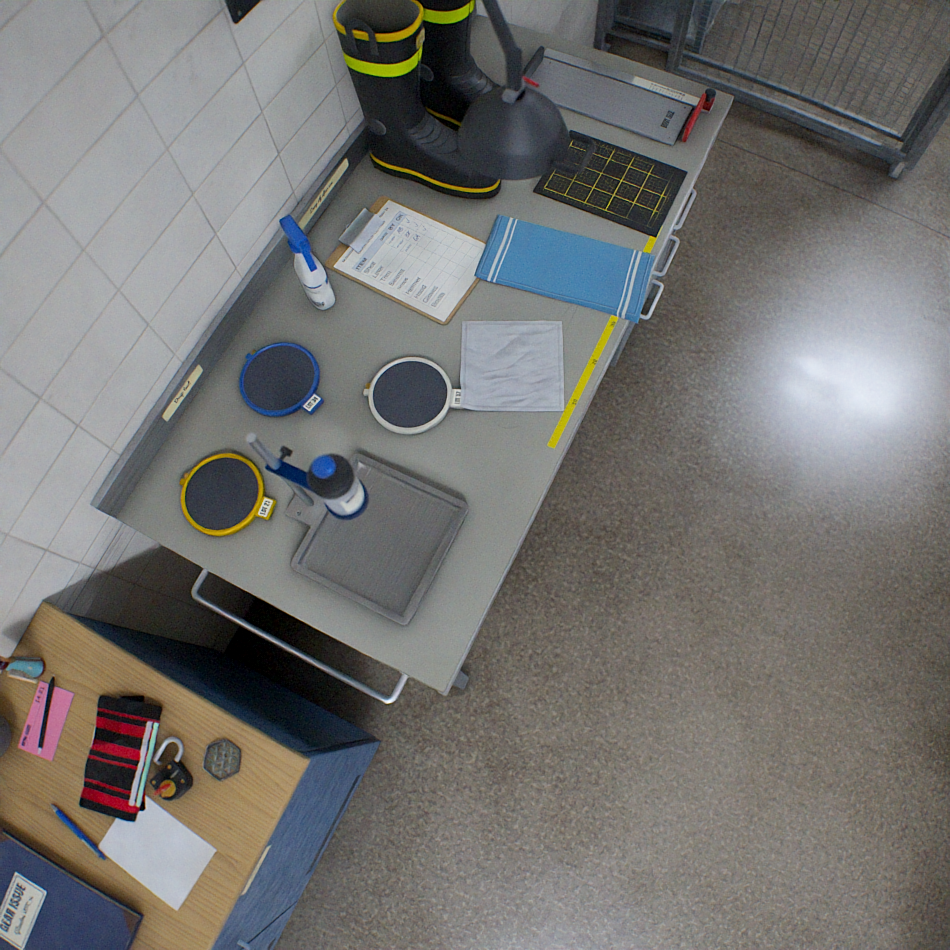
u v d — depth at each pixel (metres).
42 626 1.177
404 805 1.930
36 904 0.998
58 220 0.902
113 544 1.345
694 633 2.075
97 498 1.224
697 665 2.043
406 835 1.902
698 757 1.956
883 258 2.516
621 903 1.829
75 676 1.148
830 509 2.193
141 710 1.111
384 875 1.866
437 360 1.379
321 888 1.855
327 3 1.206
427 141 1.411
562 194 1.508
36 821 1.065
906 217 2.587
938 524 2.167
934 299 2.454
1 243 0.829
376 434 1.330
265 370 1.366
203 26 0.970
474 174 1.441
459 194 1.500
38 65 0.753
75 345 1.037
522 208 1.501
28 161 0.810
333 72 1.335
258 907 1.319
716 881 1.839
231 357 1.393
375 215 1.481
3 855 1.024
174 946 1.002
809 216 2.582
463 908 1.834
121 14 0.825
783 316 2.432
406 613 1.198
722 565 2.141
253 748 1.108
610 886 1.845
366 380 1.368
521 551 2.169
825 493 2.211
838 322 2.422
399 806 1.929
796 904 1.807
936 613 2.071
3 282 0.860
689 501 2.211
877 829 1.866
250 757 1.103
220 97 1.083
